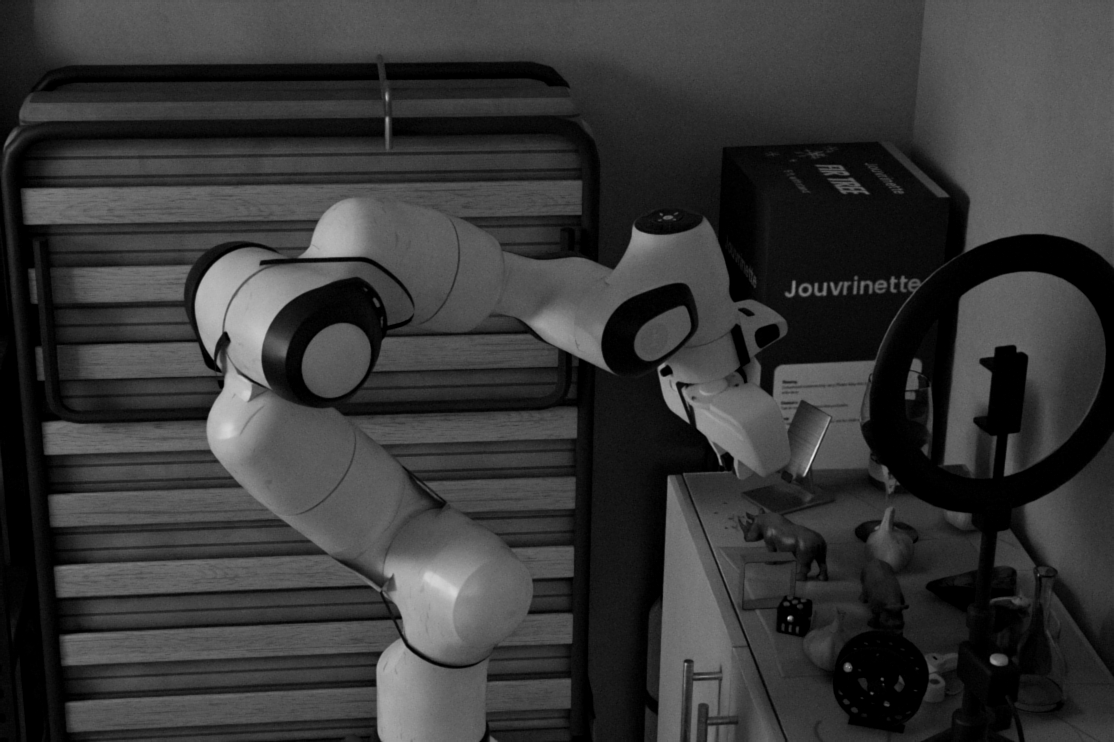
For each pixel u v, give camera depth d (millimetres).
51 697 2805
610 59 2906
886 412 1816
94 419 2642
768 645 2291
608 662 3281
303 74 2785
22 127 2583
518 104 2748
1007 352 1848
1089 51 2310
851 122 2979
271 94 2746
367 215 1859
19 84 2834
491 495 2765
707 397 2204
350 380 1806
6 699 2843
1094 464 2328
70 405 2671
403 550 2021
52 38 2814
